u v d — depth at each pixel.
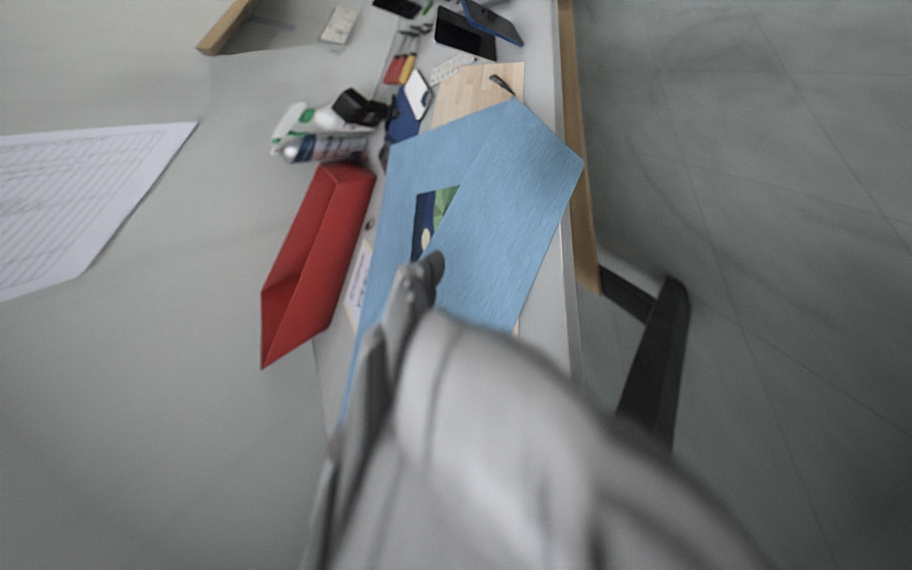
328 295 0.471
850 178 0.586
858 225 0.565
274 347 0.421
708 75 0.788
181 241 0.502
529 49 0.399
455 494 0.063
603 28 1.095
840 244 0.569
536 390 0.067
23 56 0.451
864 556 0.505
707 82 0.783
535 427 0.063
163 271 0.487
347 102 0.577
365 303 0.423
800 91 0.666
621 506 0.056
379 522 0.066
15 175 0.430
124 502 0.457
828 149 0.613
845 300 0.551
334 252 0.486
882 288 0.537
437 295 0.329
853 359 0.535
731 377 0.600
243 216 0.554
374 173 0.581
